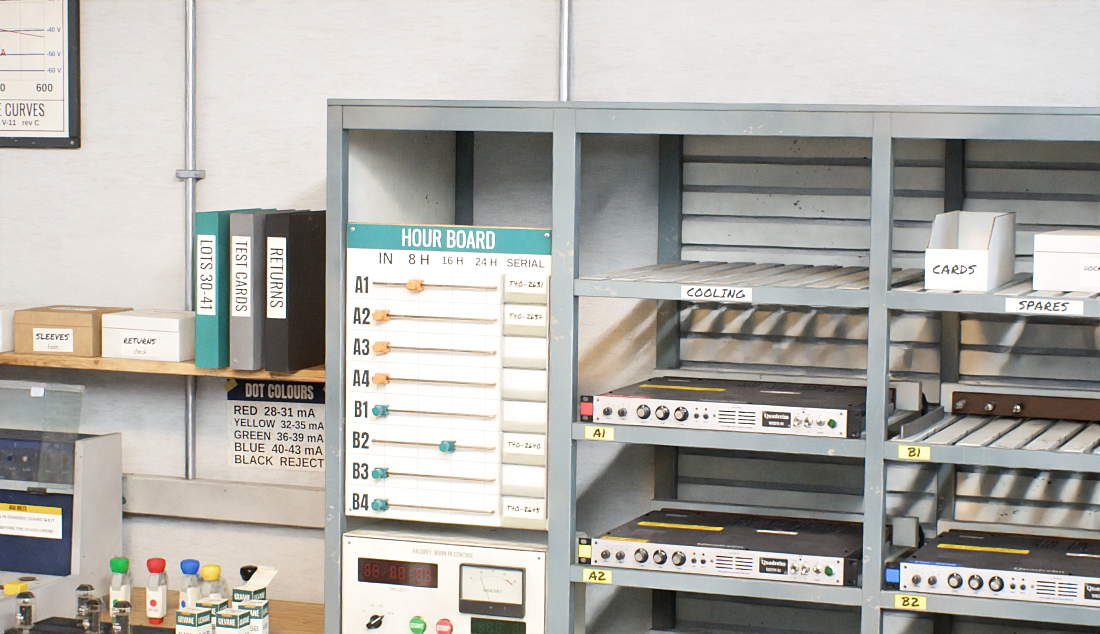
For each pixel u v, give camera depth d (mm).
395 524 4473
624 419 4175
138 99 5154
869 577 4030
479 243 4250
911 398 4408
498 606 4262
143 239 5174
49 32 5205
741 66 4686
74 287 5242
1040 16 4479
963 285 3991
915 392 4405
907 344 4610
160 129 5141
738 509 4539
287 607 5029
